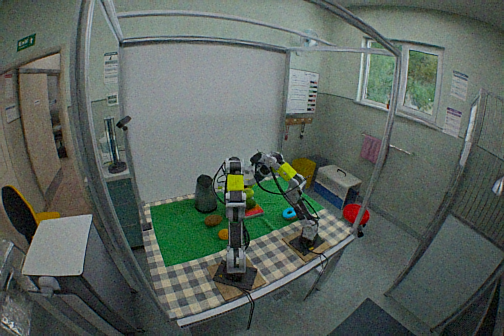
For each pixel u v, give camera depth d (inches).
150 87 40.12
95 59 49.32
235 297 28.68
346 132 106.85
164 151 48.09
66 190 93.90
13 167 41.17
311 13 83.82
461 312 18.64
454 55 40.66
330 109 113.51
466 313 16.51
